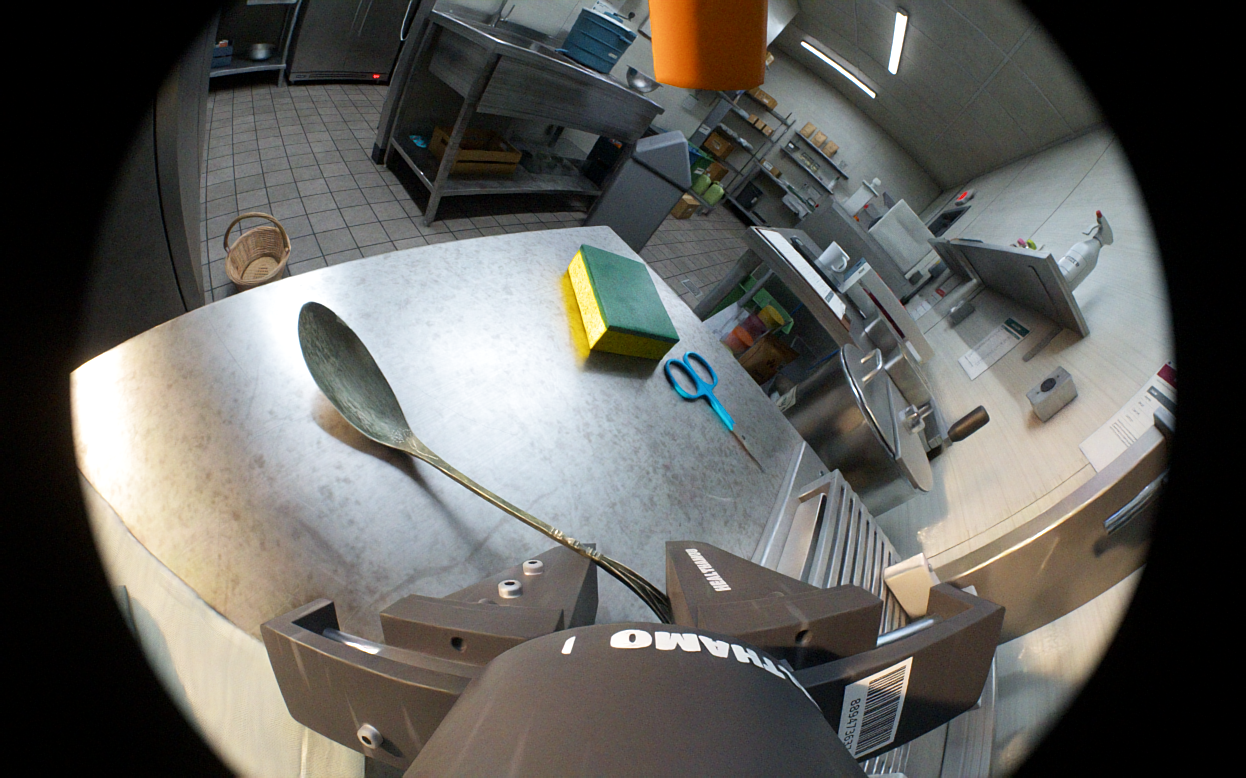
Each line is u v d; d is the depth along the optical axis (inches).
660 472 7.84
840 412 17.99
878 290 38.89
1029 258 19.56
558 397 7.52
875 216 86.23
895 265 68.59
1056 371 16.24
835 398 18.52
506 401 6.77
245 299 4.45
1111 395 10.64
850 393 17.73
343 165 55.54
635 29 72.23
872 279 38.86
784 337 90.77
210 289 28.85
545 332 8.40
